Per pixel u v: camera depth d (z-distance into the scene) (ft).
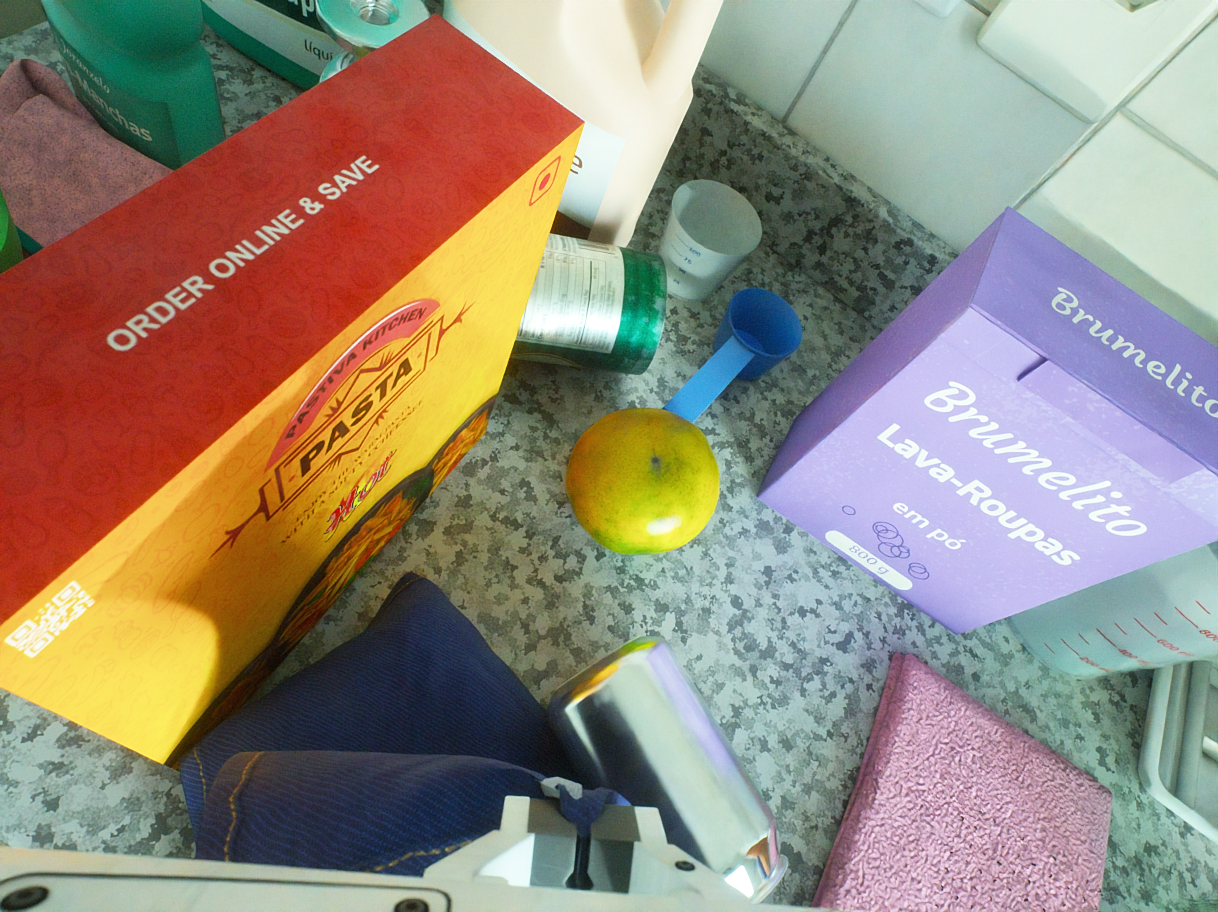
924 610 1.503
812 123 1.655
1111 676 1.584
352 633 1.180
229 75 1.592
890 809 1.274
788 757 1.300
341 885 0.337
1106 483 1.079
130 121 1.281
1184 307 1.504
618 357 1.407
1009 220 1.094
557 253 1.333
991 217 1.586
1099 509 1.118
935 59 1.443
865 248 1.709
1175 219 1.411
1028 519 1.199
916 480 1.260
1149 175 1.386
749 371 1.594
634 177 1.416
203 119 1.318
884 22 1.447
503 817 0.475
